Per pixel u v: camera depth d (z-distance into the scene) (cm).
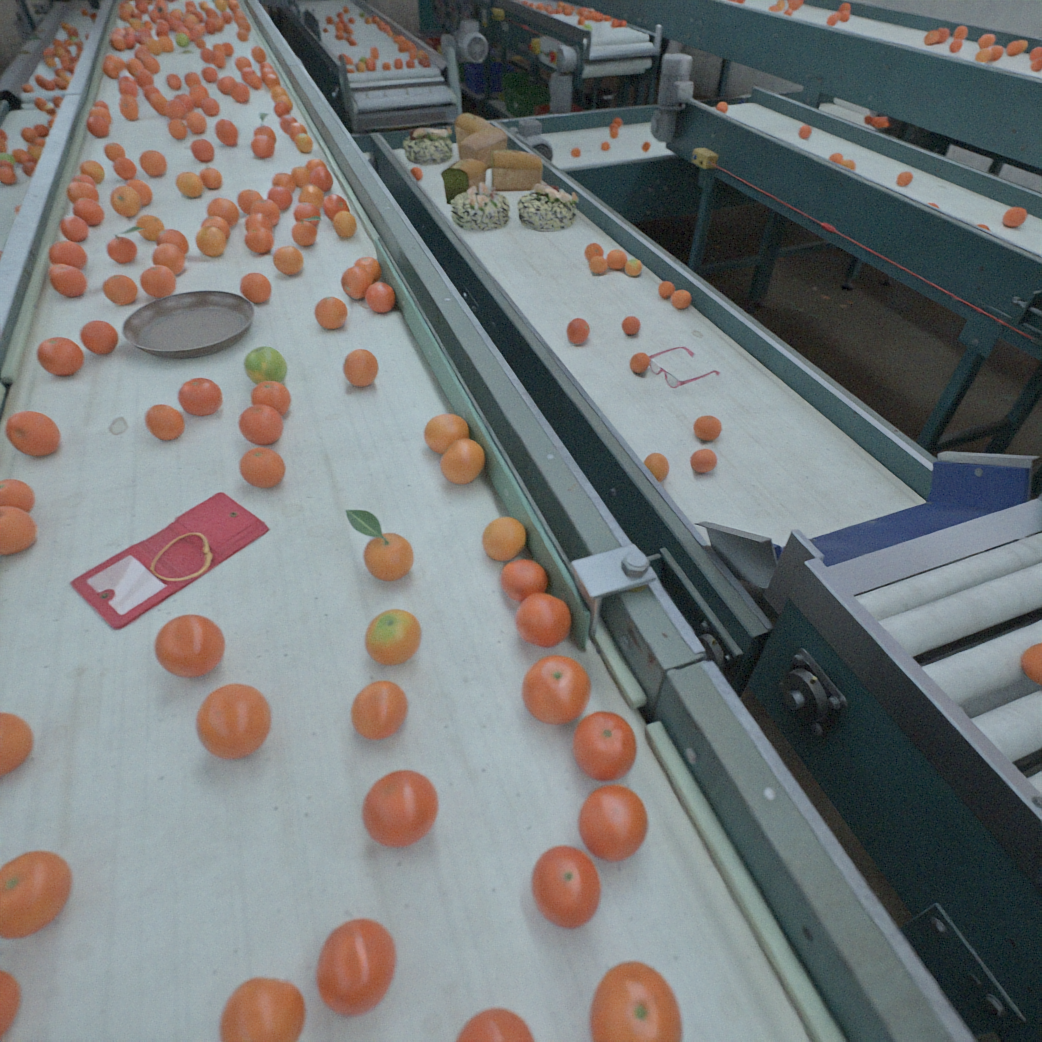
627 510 132.9
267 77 228.2
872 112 389.1
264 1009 41.9
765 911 49.1
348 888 51.6
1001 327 202.7
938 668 81.5
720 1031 45.4
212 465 87.7
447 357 94.8
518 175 251.5
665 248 442.5
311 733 60.7
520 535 73.0
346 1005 42.9
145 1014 45.9
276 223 143.9
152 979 47.4
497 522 73.5
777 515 128.8
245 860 53.0
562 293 195.2
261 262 132.3
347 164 155.1
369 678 64.9
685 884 51.9
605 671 65.6
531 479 79.4
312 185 147.1
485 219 225.1
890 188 230.0
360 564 75.4
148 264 131.3
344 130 169.8
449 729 61.1
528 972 47.7
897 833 82.1
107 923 49.8
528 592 69.0
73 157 172.7
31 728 61.0
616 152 381.9
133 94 218.5
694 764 55.7
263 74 232.0
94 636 68.2
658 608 61.4
